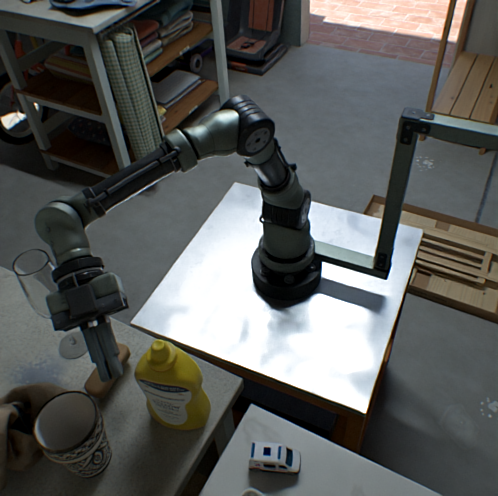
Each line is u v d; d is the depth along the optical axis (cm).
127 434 76.7
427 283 202.5
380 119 288.3
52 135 295.1
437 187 244.0
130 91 215.4
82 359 86.5
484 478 150.1
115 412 79.3
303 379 102.3
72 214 68.1
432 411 165.5
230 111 75.2
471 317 190.4
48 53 247.8
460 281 198.6
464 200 236.5
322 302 115.7
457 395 168.9
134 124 222.6
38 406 75.8
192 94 293.7
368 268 110.6
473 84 272.8
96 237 232.3
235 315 114.4
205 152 73.7
